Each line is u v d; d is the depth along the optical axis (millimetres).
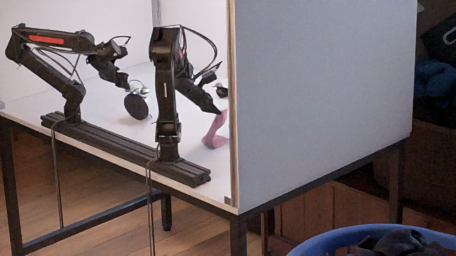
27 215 4818
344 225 3963
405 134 3430
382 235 2360
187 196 3050
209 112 3335
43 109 3761
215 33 4060
